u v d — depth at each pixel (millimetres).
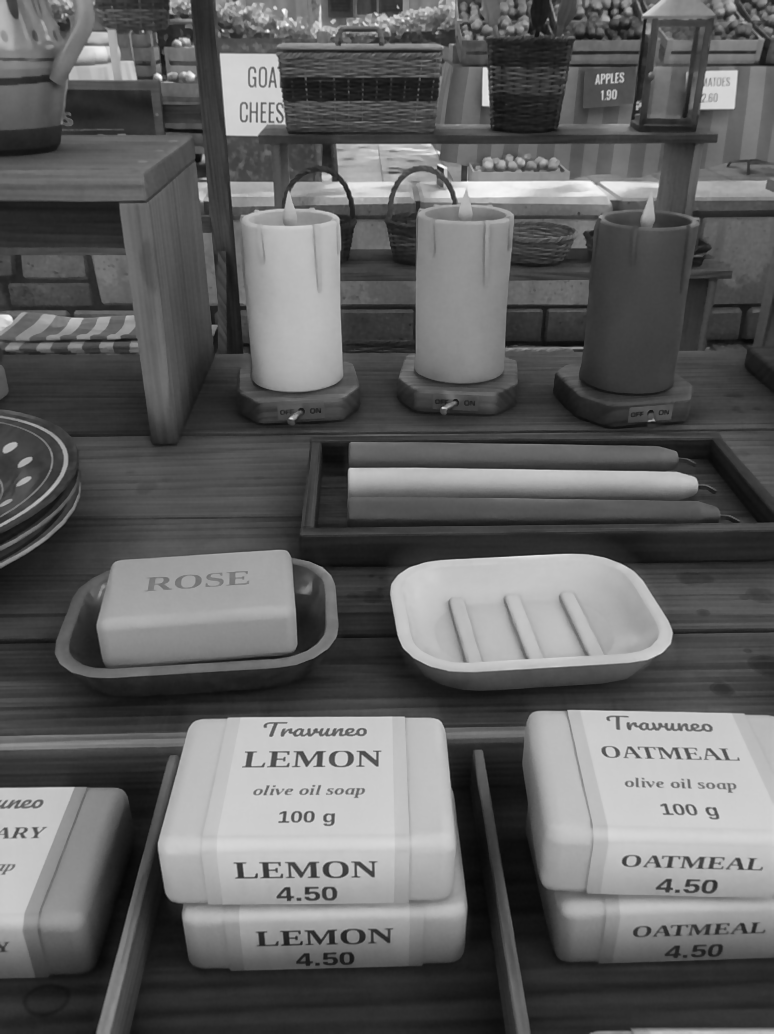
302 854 255
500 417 681
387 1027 264
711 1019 266
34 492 482
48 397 714
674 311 641
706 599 469
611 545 491
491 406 678
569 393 687
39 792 306
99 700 399
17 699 400
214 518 548
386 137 2134
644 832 259
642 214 636
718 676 415
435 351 678
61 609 459
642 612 427
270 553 434
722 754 284
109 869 288
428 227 641
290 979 277
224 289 2269
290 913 267
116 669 382
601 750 286
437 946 274
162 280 595
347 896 263
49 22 586
